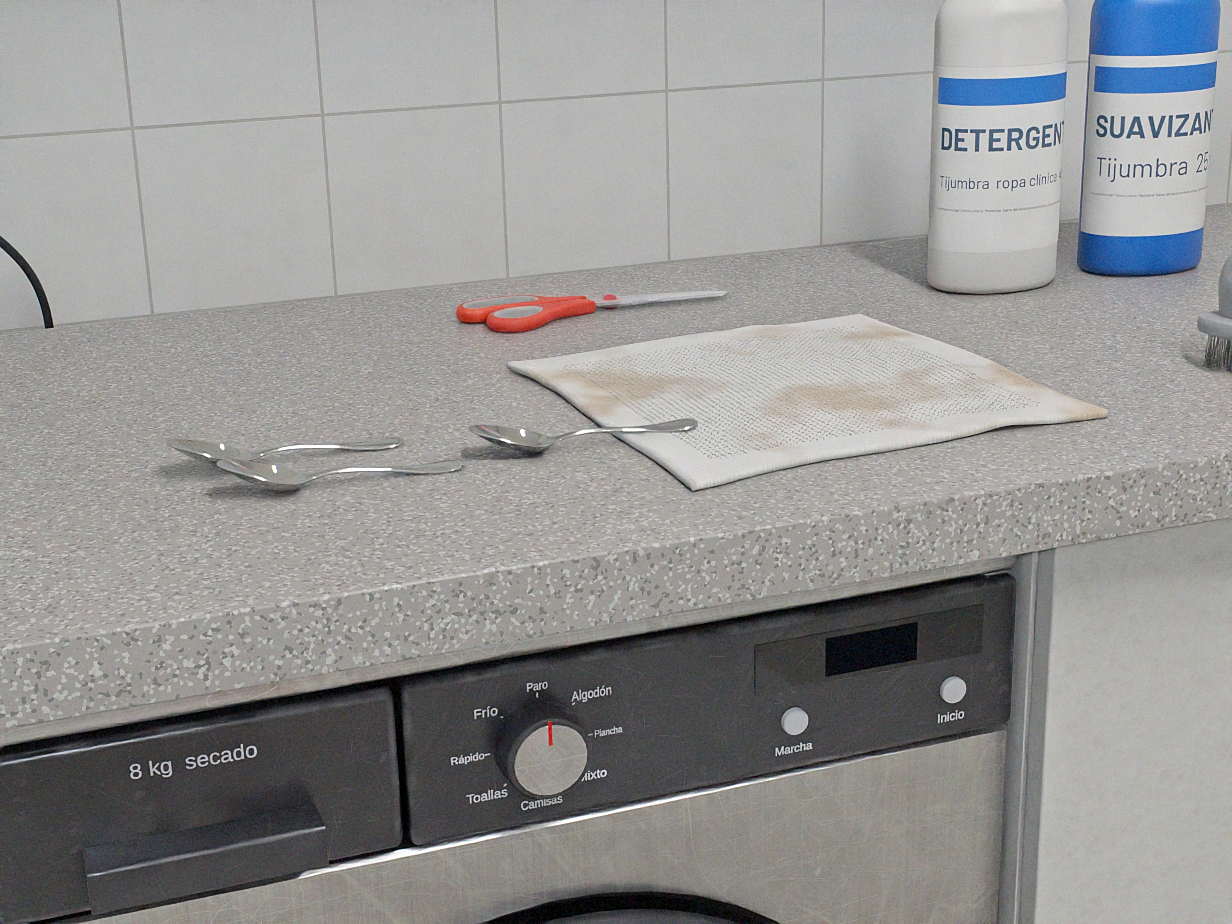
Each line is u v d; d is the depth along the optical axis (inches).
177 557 35.52
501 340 51.31
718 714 40.34
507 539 36.00
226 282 57.57
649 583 35.74
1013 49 52.74
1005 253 54.65
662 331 51.83
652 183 61.73
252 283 57.87
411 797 38.27
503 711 38.38
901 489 38.26
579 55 59.52
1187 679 43.59
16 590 34.07
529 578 34.77
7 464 41.50
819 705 41.24
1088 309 53.04
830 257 60.97
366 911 38.79
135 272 56.48
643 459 40.65
